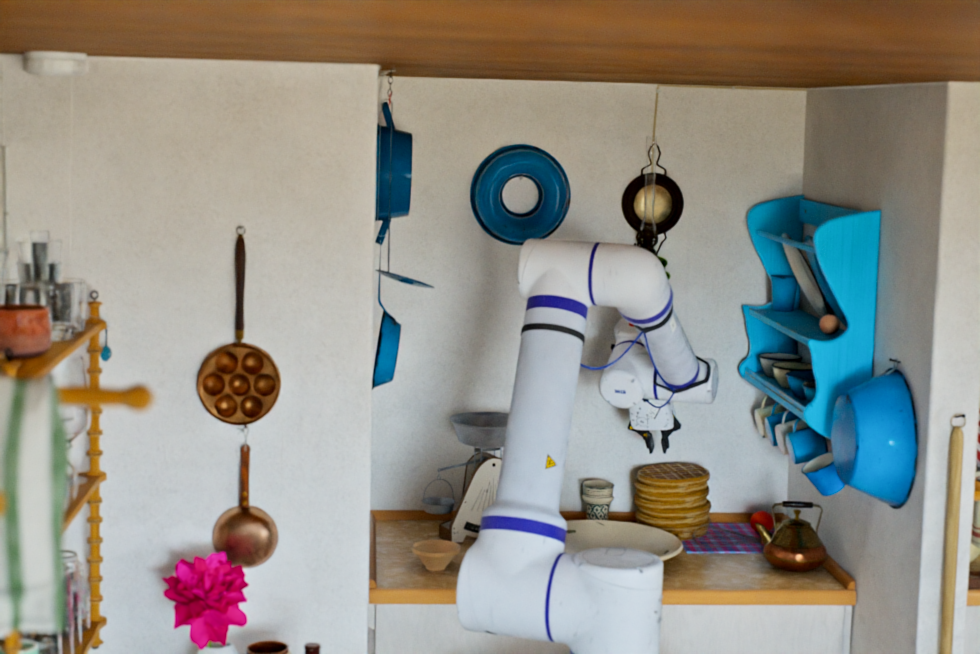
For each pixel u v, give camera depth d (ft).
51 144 9.476
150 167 9.530
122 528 9.776
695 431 13.499
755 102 13.211
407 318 13.204
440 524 12.806
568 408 9.960
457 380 13.297
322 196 9.627
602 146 13.158
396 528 13.060
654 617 9.402
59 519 4.946
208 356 9.676
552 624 9.436
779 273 13.257
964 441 10.279
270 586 9.886
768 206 13.184
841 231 11.227
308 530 9.863
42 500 4.788
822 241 11.226
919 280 10.465
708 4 3.754
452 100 13.025
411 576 11.728
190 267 9.621
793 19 4.266
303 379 9.751
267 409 9.668
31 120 9.452
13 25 5.807
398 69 10.630
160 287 9.622
